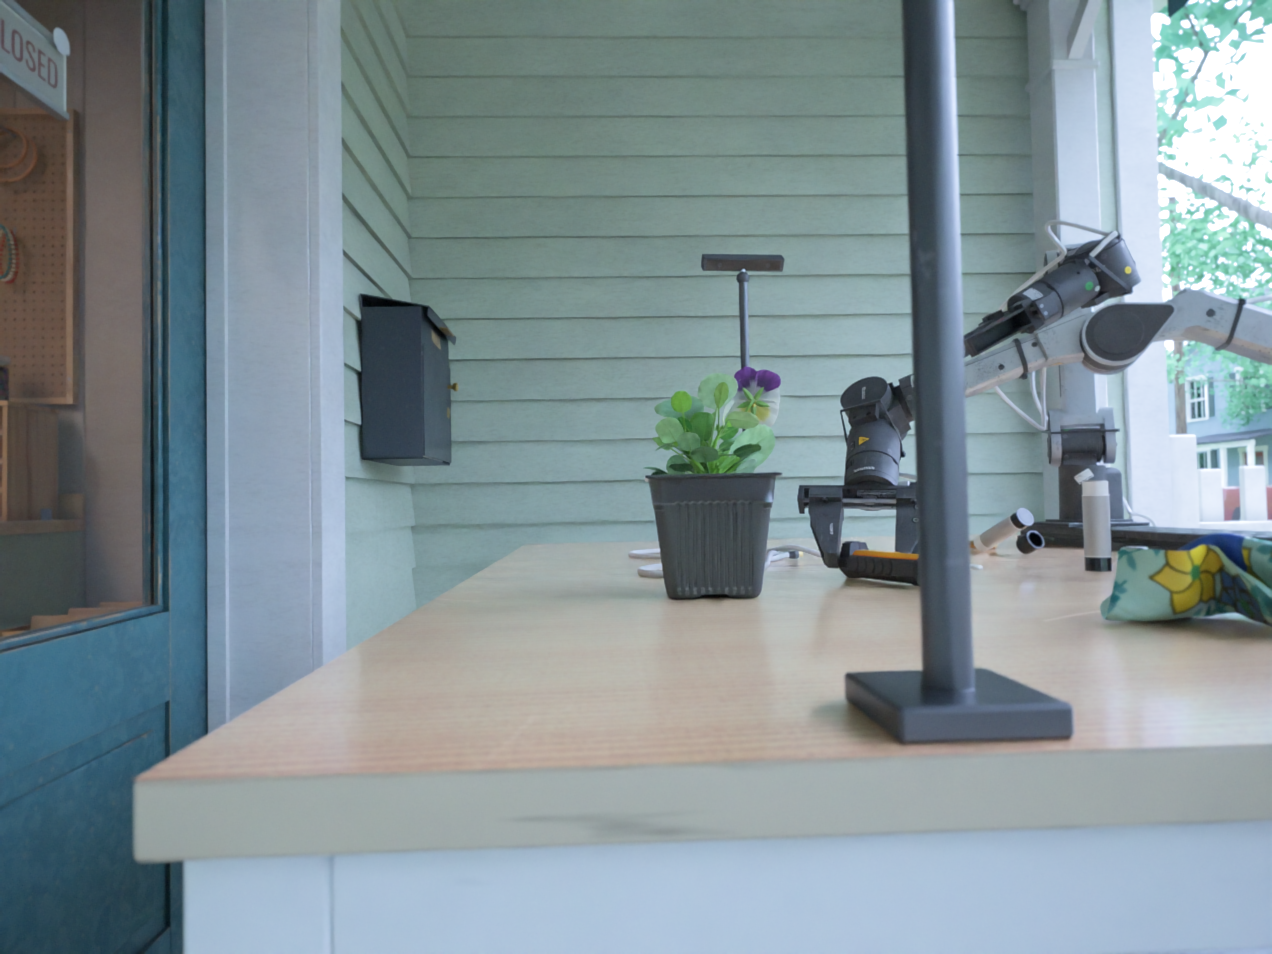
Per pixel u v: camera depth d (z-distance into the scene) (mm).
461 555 2213
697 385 2251
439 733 288
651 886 259
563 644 466
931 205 292
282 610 1391
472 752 265
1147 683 343
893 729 269
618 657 423
